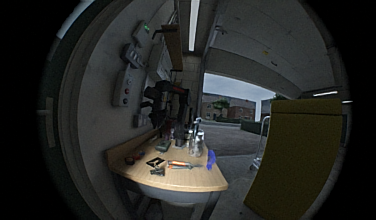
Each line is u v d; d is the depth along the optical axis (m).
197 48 1.740
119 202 0.230
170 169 0.374
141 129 0.660
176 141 0.676
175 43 0.725
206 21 0.961
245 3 0.390
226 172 1.497
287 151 0.467
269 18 0.436
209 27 1.087
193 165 0.421
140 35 0.338
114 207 0.170
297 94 1.917
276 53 1.003
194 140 0.529
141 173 0.289
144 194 0.283
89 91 0.171
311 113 0.300
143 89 0.598
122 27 0.207
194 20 0.928
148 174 0.297
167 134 0.804
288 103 0.529
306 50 0.434
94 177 0.149
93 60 0.149
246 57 1.495
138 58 0.400
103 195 0.149
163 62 0.679
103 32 0.130
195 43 1.572
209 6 0.655
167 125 1.093
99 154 0.218
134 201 0.383
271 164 0.580
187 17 0.903
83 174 0.115
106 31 0.139
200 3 0.617
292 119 0.479
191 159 0.512
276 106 0.651
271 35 0.695
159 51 0.598
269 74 1.695
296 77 1.294
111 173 0.265
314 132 0.252
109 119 0.303
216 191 0.283
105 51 0.189
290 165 0.392
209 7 0.673
